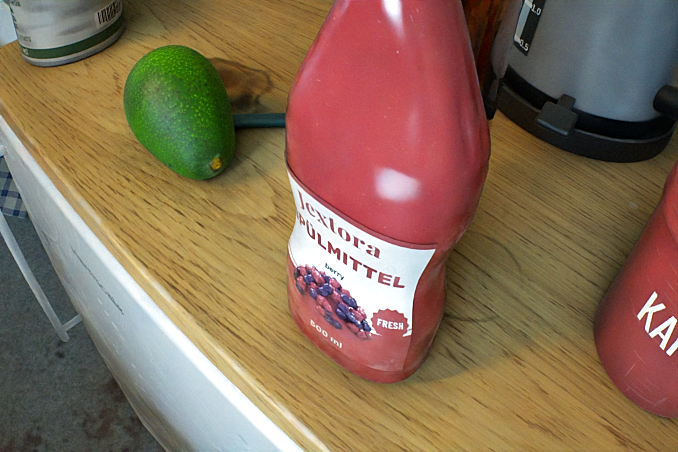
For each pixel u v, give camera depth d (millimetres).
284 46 480
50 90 427
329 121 179
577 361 278
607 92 366
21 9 410
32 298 1295
